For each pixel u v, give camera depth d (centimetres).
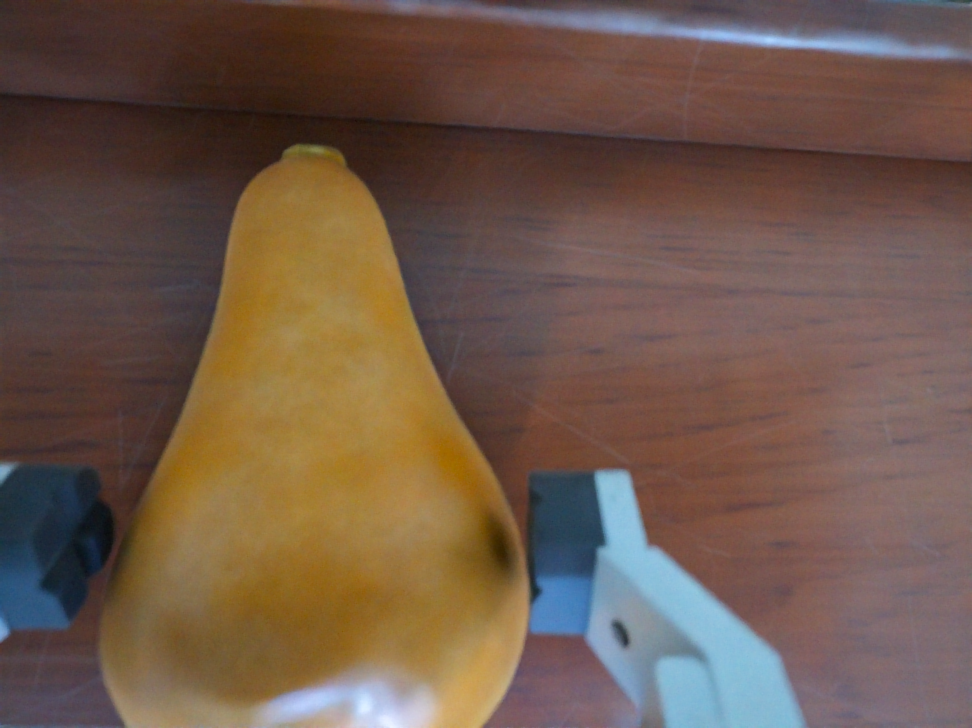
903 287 18.6
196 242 16.5
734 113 17.0
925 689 16.8
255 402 10.9
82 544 10.7
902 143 18.3
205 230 16.6
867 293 18.5
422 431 11.2
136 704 9.7
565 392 17.0
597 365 17.2
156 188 16.6
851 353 18.1
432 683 9.7
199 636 9.0
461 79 15.7
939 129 17.6
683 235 18.1
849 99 16.3
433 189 17.5
